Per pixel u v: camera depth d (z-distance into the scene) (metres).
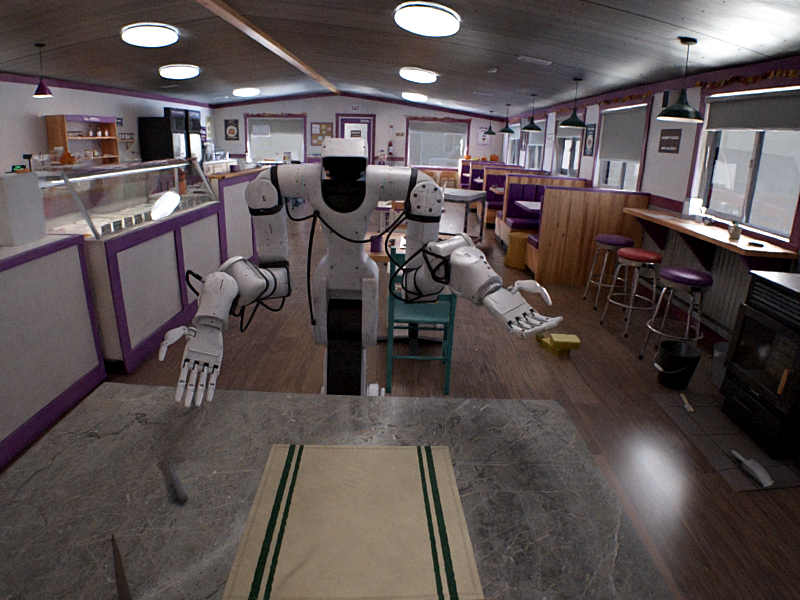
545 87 6.305
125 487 0.813
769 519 1.735
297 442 0.985
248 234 5.168
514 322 0.915
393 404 1.149
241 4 4.169
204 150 10.938
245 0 4.017
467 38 4.380
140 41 4.755
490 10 3.357
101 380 2.690
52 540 0.673
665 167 4.424
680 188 4.159
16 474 0.807
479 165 10.349
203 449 0.942
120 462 0.879
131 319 2.853
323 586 0.648
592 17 3.038
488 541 0.742
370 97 12.217
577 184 6.566
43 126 6.132
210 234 4.069
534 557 0.709
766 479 1.960
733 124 3.378
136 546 0.687
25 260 2.028
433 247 1.044
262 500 0.812
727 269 3.448
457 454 0.966
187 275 0.979
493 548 0.727
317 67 8.076
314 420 1.068
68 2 3.448
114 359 2.787
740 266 3.295
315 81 10.076
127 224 2.897
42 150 6.171
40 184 2.460
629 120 5.237
